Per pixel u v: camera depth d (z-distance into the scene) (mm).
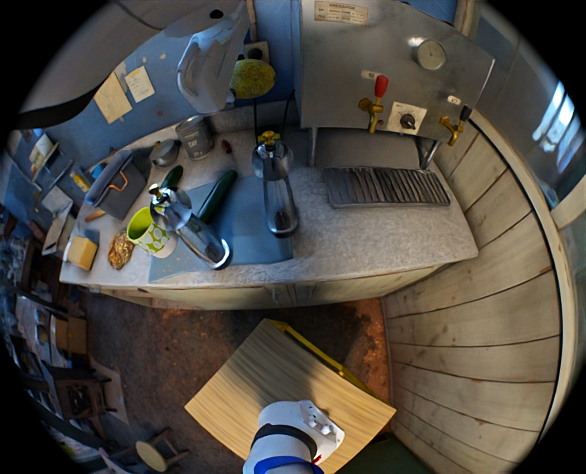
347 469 471
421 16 86
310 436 247
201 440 731
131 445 531
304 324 1109
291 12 193
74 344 743
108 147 459
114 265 354
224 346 1050
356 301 1156
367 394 355
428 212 414
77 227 447
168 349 1019
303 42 178
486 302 340
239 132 566
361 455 572
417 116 297
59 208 573
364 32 151
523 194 198
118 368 892
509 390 156
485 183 321
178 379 932
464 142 357
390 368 932
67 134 264
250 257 374
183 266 368
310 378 382
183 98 420
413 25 111
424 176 447
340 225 401
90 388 539
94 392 559
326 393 364
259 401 357
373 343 1039
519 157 193
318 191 438
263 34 283
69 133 270
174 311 1137
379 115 311
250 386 374
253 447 194
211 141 505
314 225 402
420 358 650
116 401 736
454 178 445
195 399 348
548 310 118
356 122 332
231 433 311
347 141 527
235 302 731
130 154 367
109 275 359
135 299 884
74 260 310
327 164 480
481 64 115
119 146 484
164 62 276
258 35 284
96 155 457
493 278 321
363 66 214
